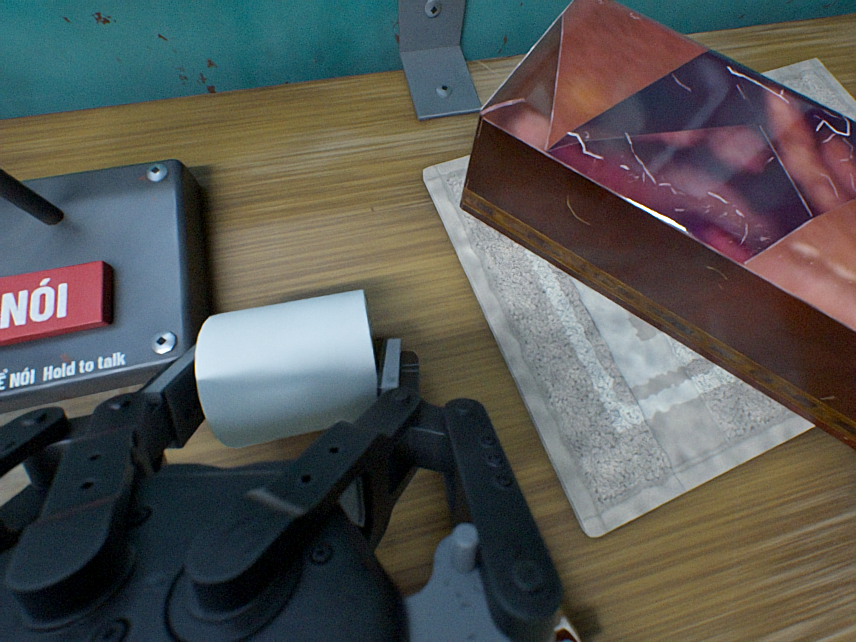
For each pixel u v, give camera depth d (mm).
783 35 280
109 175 185
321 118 230
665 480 173
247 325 137
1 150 210
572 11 171
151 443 115
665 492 171
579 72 157
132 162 213
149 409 115
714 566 167
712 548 170
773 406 187
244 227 205
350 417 144
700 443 179
